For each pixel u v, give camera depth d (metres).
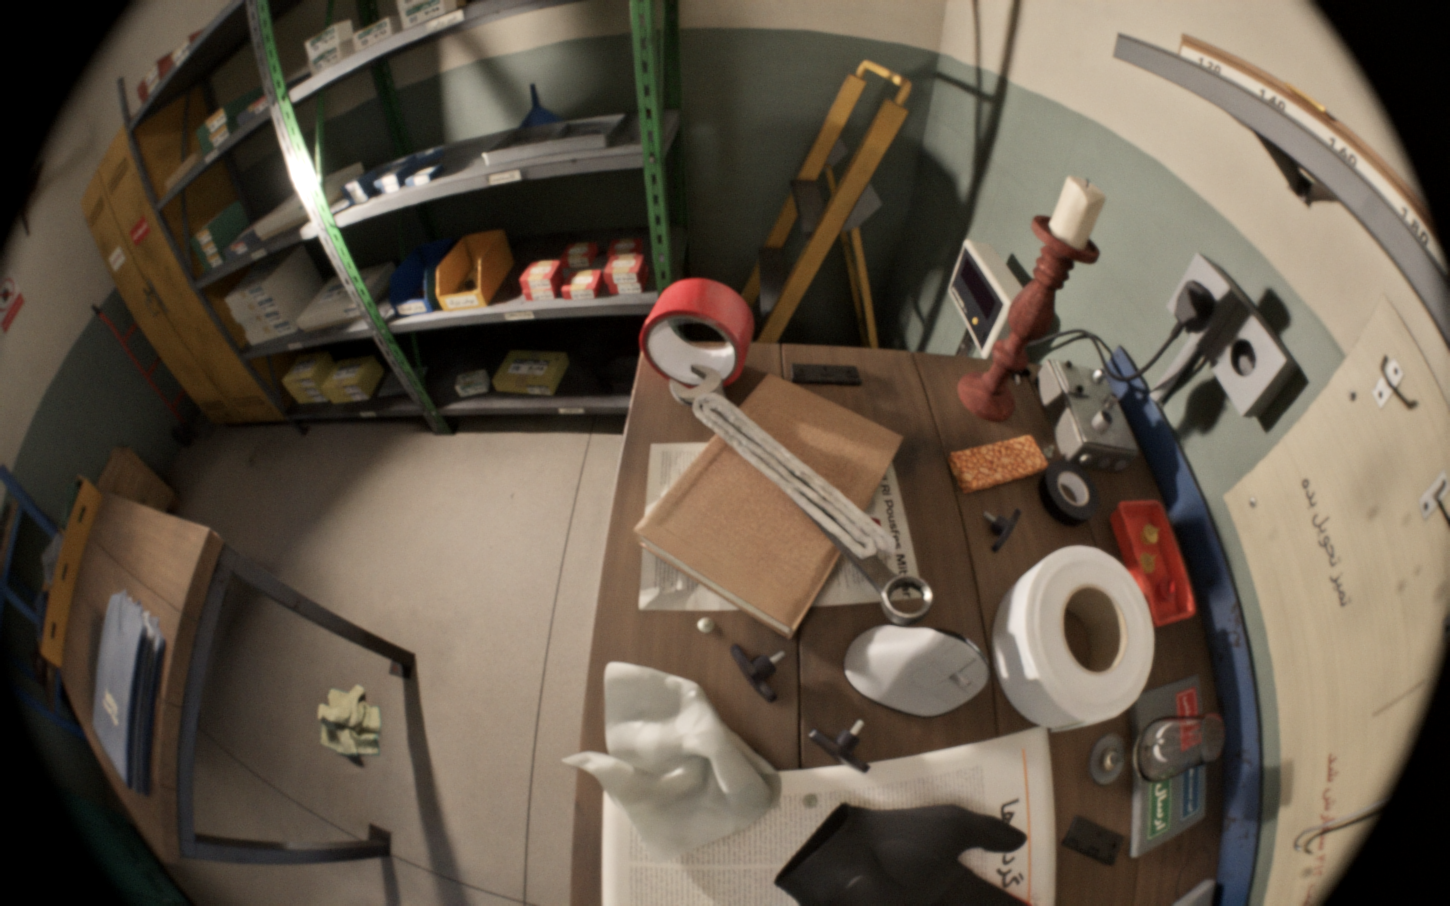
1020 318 0.386
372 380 1.539
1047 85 0.506
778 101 1.051
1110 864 0.188
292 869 0.582
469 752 0.967
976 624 0.347
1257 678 0.208
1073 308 0.599
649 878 0.237
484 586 1.258
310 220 0.862
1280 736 0.135
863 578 0.377
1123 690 0.248
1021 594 0.317
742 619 0.359
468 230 1.375
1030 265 0.707
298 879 0.566
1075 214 0.284
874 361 0.531
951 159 0.953
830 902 0.204
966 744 0.288
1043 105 0.539
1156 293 0.406
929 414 0.483
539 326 1.723
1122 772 0.244
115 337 0.904
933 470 0.440
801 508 0.377
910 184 1.228
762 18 0.844
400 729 0.976
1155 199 0.363
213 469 1.501
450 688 1.069
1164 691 0.270
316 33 0.606
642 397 0.497
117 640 0.244
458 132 1.068
